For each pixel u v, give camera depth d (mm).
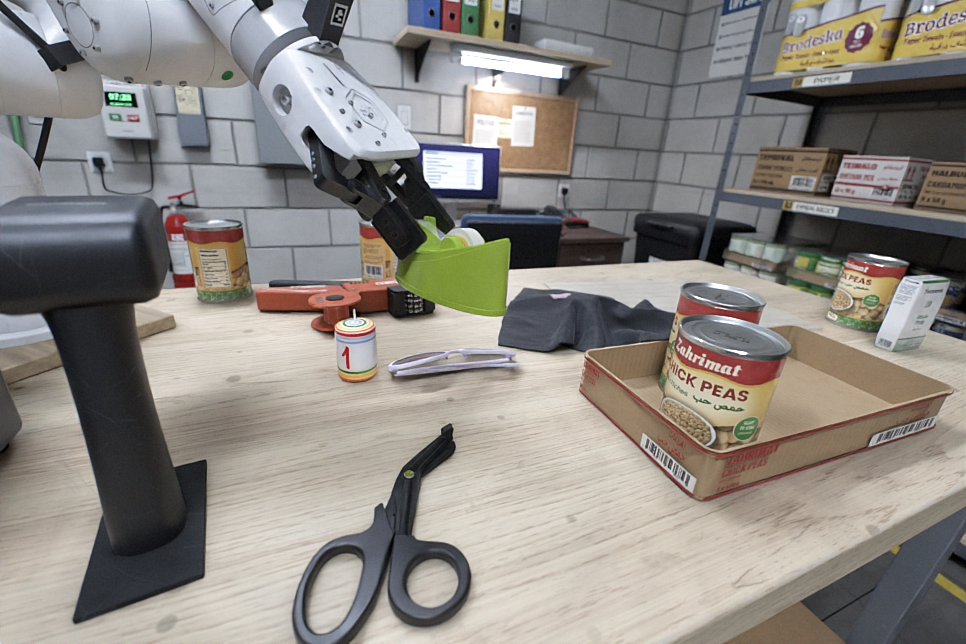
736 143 2386
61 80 404
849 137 1887
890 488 326
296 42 309
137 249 198
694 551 264
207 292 602
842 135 1911
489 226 1630
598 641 211
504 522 277
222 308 592
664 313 575
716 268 1002
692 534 276
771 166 1815
